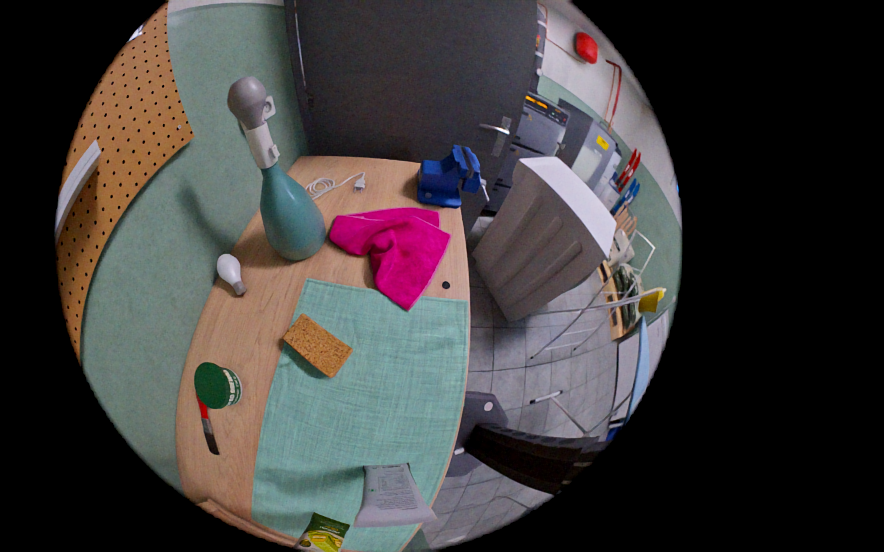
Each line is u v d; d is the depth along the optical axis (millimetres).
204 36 121
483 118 541
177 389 199
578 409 424
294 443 192
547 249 692
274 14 244
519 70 332
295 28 356
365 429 219
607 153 606
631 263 769
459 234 453
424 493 115
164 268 235
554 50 503
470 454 415
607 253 360
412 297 355
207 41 140
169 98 139
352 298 366
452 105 545
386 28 361
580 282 533
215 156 330
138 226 167
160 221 219
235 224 449
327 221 488
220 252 404
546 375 758
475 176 422
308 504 92
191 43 106
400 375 276
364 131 723
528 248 817
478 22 249
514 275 961
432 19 297
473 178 428
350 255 426
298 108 608
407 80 514
